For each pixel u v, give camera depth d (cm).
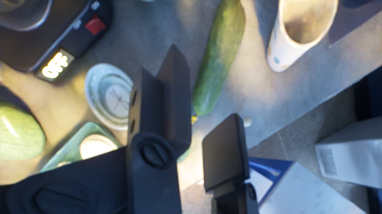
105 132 26.3
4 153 23.7
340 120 107.1
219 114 27.9
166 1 21.5
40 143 26.3
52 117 27.1
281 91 26.8
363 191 132.8
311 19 19.7
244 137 7.4
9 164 30.3
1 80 24.2
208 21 22.6
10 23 18.7
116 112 26.5
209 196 129.0
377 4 22.3
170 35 23.1
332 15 17.1
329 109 103.8
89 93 24.3
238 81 25.9
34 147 25.8
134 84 5.0
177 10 21.9
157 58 24.2
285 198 38.7
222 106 27.4
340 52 24.7
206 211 135.4
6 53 20.1
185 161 31.5
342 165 95.2
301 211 40.6
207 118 28.2
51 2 18.2
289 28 22.3
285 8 19.2
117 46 23.4
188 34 23.1
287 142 112.2
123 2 21.4
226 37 18.4
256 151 114.2
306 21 20.3
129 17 22.1
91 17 19.7
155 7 21.7
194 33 23.1
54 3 18.3
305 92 27.0
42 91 25.4
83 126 25.5
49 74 22.6
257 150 113.9
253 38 23.6
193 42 23.5
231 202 7.7
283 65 23.1
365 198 136.0
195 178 33.1
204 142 8.9
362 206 139.7
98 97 25.2
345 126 108.9
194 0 21.6
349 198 135.4
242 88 26.3
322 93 27.1
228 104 27.3
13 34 19.3
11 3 14.1
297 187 37.4
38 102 26.1
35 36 19.5
